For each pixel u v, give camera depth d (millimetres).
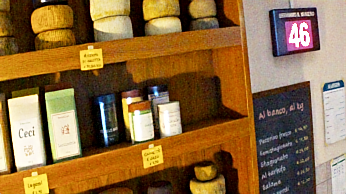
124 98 1327
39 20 1100
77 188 1325
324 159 1922
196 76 1542
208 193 1361
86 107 1339
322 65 1905
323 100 1911
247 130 1372
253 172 1388
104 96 1273
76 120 1138
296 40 1754
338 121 1957
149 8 1278
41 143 1083
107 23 1192
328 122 1917
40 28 1109
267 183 1709
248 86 1372
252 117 1382
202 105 1556
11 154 1151
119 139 1329
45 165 1092
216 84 1574
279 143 1739
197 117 1546
